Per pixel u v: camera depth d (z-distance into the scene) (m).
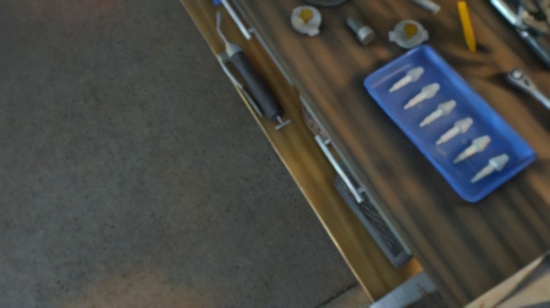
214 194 1.770
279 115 1.614
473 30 0.971
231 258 1.670
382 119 0.892
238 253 1.677
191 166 1.819
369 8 1.001
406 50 0.955
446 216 0.812
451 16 0.987
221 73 1.992
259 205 1.748
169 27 2.097
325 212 1.502
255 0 1.017
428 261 0.782
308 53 0.957
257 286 1.628
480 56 0.945
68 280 1.651
